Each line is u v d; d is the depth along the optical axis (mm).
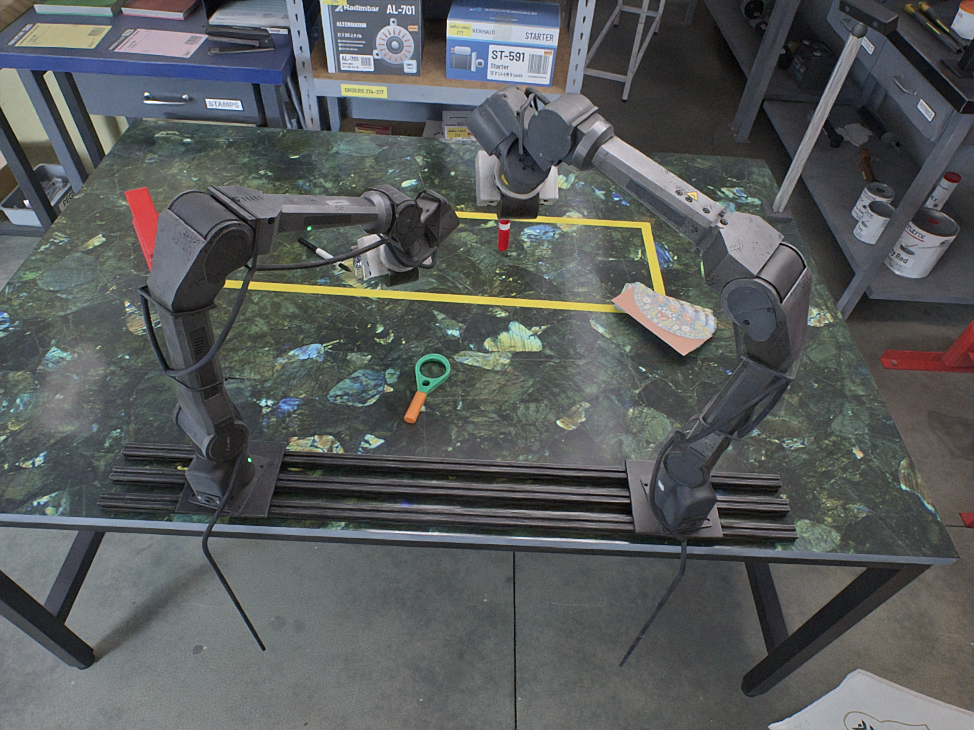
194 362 746
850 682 1245
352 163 1571
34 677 1479
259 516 912
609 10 4409
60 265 1271
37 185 1972
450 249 1372
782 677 1420
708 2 4069
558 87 1741
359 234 1389
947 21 2079
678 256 1400
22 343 1133
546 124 683
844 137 2949
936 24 2028
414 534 938
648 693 1532
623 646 1601
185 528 940
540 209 1487
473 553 1741
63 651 1399
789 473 1042
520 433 1064
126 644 1538
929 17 2065
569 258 1375
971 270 2368
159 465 986
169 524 932
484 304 1265
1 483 951
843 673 1587
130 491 955
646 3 3143
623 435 1074
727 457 1056
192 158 1547
